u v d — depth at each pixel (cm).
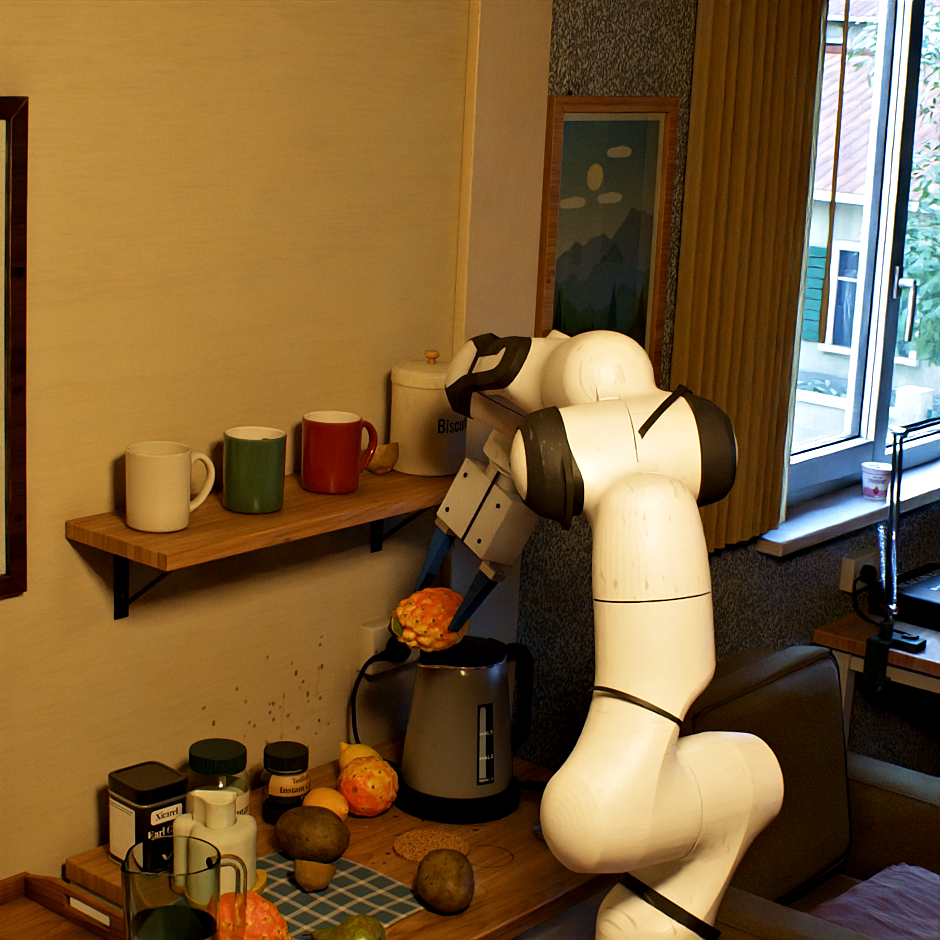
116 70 222.6
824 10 335.1
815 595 383.8
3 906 224.2
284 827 237.3
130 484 225.3
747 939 285.5
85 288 225.2
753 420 339.4
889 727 424.7
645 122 306.9
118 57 222.5
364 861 240.5
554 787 169.9
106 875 232.0
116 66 222.5
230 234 241.9
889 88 389.4
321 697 272.0
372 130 258.7
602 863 167.7
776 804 177.4
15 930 218.5
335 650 272.5
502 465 228.0
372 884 233.7
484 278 279.8
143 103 226.8
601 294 306.0
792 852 323.7
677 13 309.5
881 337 399.6
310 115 249.0
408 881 235.5
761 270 333.5
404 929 222.7
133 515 225.8
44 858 236.1
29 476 223.8
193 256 237.7
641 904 175.7
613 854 167.3
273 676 263.3
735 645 362.1
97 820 242.2
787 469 353.7
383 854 242.9
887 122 391.2
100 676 238.3
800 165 338.3
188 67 231.2
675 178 317.5
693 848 172.9
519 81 277.8
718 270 321.5
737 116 319.4
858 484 407.1
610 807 166.7
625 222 307.6
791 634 379.1
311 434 246.7
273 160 245.4
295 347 254.9
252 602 257.4
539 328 294.0
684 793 170.3
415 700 255.8
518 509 228.3
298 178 249.5
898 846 341.7
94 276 225.9
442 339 278.4
